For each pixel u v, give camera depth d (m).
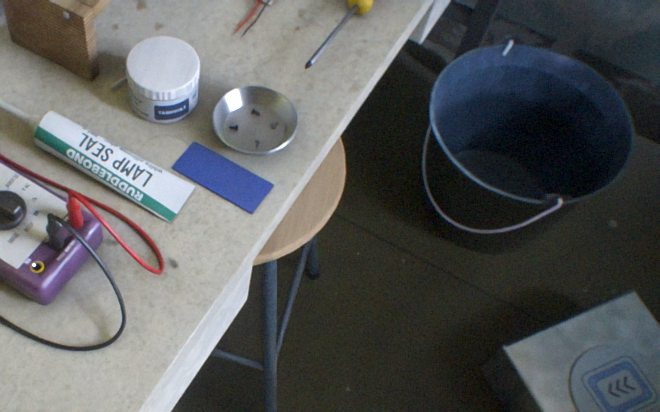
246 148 0.679
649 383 1.302
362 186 1.591
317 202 1.010
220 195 0.661
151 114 0.684
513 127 1.566
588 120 1.452
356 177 1.600
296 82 0.716
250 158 0.680
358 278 1.502
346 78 0.719
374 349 1.441
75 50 0.688
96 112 0.698
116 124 0.693
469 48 1.615
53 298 0.610
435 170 1.439
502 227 1.416
